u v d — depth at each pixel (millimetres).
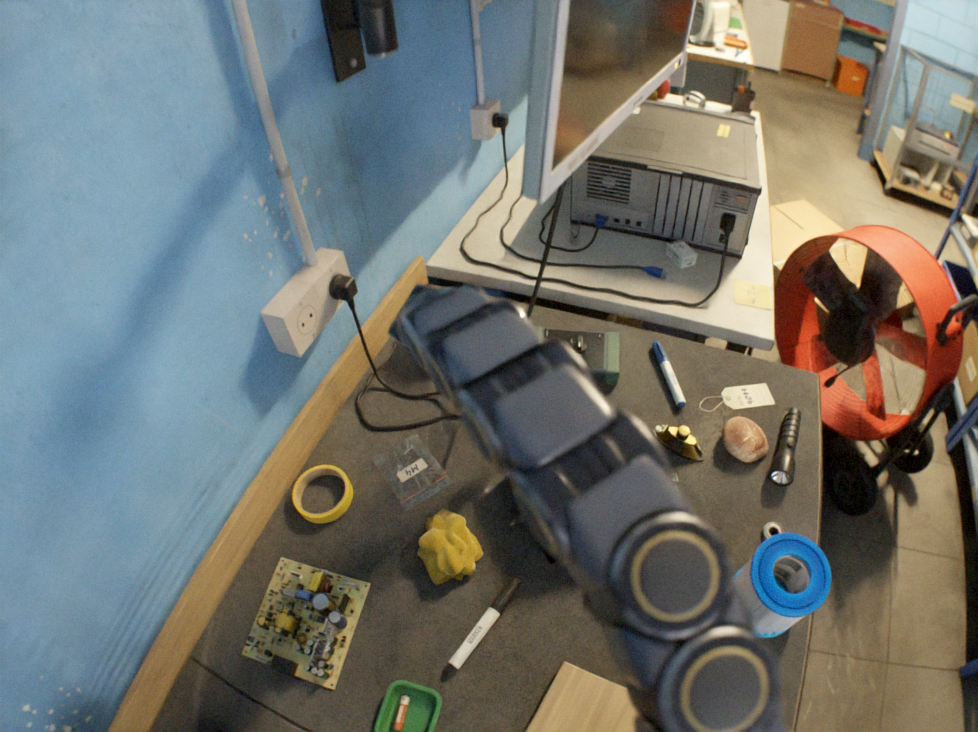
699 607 199
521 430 246
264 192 600
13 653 334
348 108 701
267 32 504
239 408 658
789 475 696
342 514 722
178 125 442
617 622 221
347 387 867
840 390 1676
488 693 557
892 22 2375
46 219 333
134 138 397
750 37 4396
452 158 1067
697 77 2155
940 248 1863
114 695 475
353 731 526
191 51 418
